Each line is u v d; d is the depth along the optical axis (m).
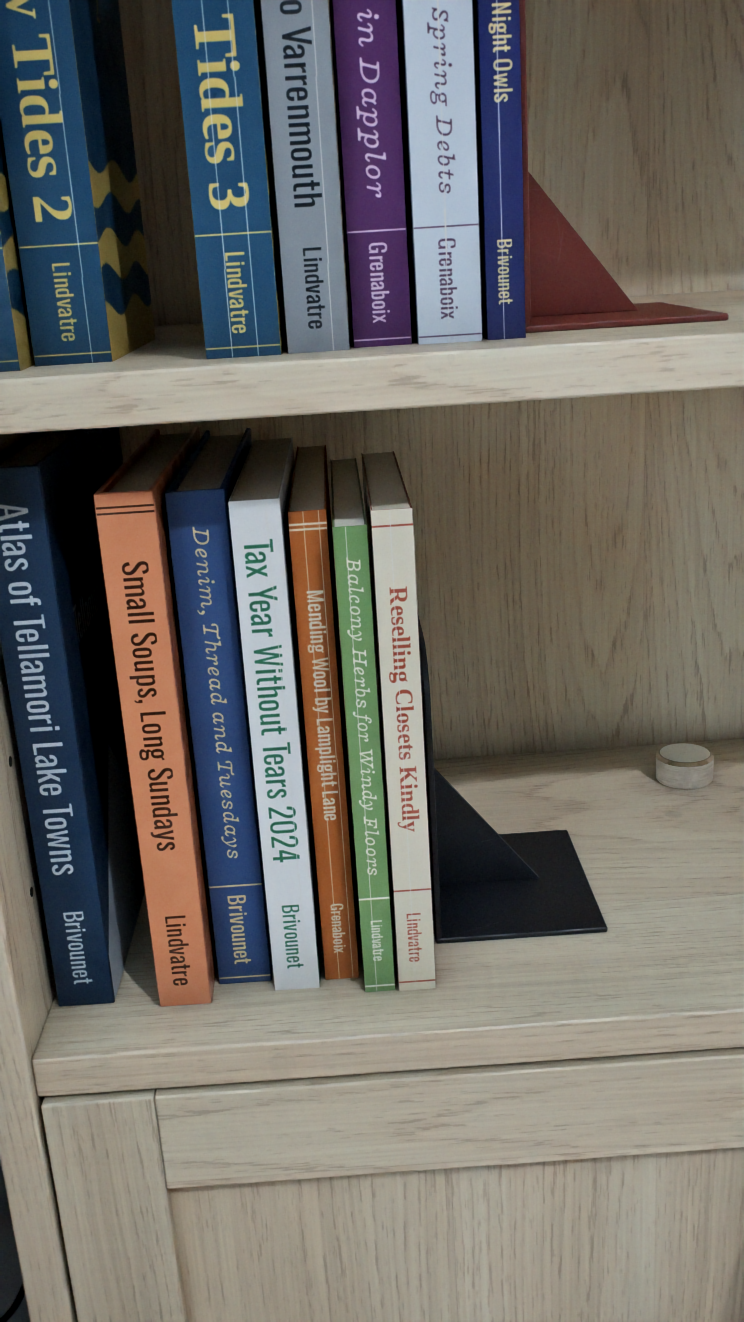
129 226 0.566
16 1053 0.541
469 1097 0.557
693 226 0.737
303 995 0.581
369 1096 0.555
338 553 0.515
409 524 0.511
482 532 0.791
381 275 0.488
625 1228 0.593
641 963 0.590
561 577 0.801
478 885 0.664
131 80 0.703
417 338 0.499
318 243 0.475
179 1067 0.550
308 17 0.451
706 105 0.717
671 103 0.716
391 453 0.646
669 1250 0.598
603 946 0.606
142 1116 0.554
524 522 0.789
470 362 0.460
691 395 0.768
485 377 0.461
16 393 0.458
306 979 0.585
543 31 0.702
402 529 0.512
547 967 0.592
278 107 0.460
